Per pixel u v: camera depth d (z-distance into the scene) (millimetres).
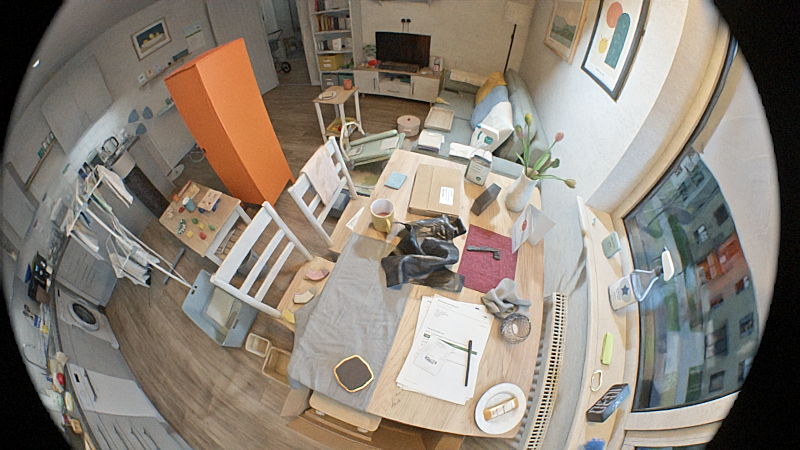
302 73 3830
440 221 795
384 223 770
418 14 2012
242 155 1242
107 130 1064
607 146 585
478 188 936
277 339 1227
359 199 1280
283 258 892
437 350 578
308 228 1710
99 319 830
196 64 673
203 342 1143
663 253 300
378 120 2564
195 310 1202
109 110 991
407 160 1036
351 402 494
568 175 903
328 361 566
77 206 378
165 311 1223
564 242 834
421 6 1910
